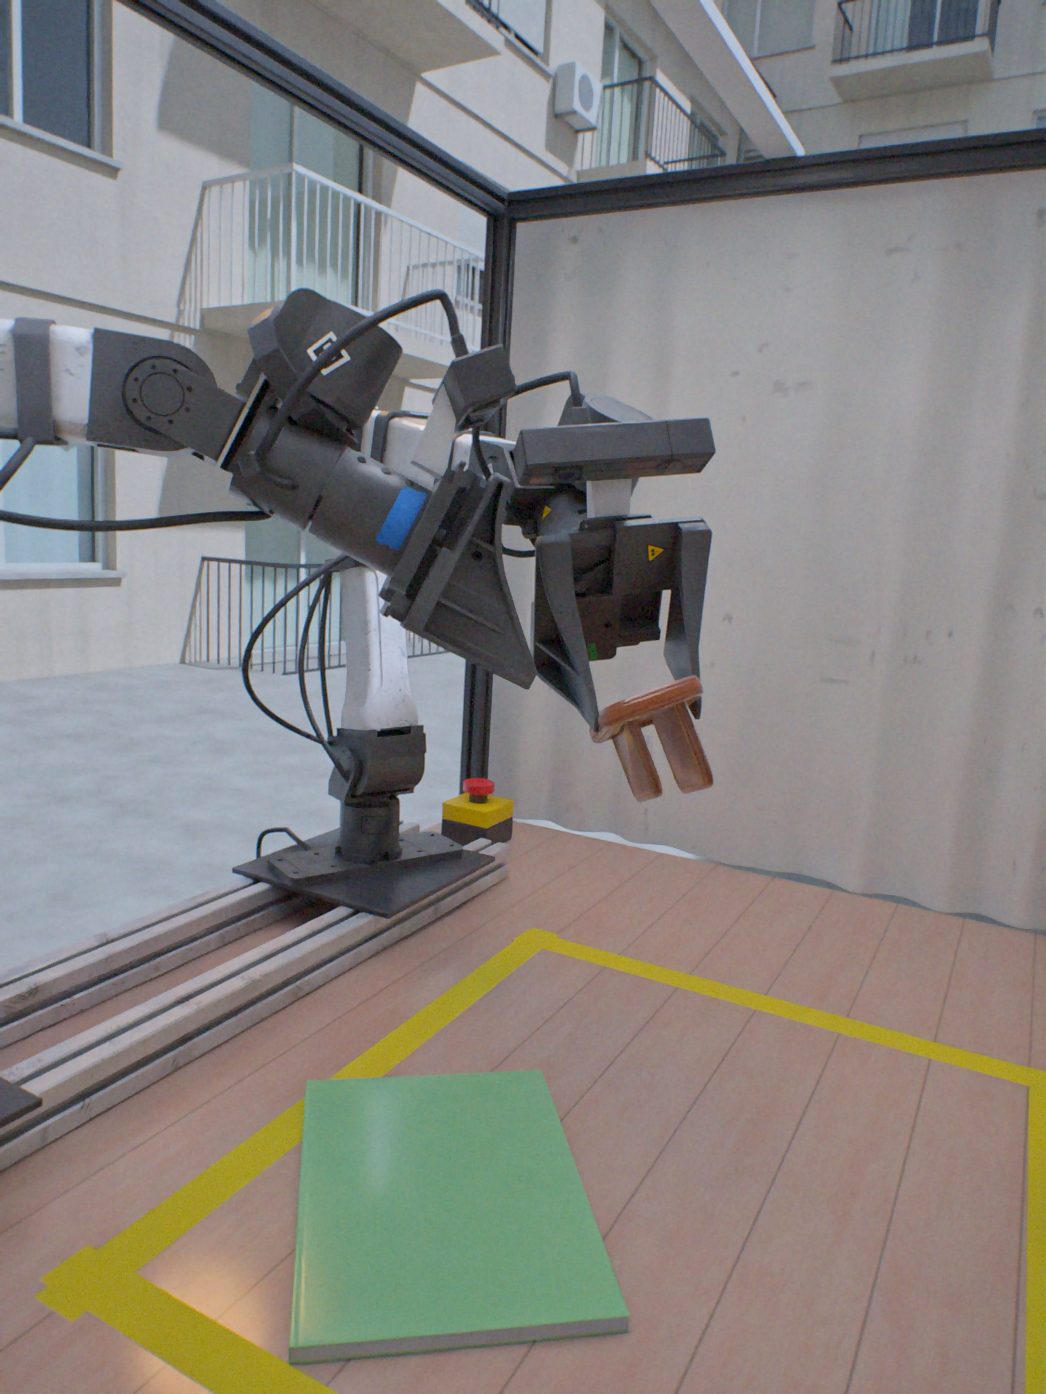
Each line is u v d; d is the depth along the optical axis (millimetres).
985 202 998
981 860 1082
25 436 482
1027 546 1022
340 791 968
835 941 994
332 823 4100
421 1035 766
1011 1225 583
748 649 1165
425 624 535
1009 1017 849
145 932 829
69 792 4315
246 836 3872
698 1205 588
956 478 1050
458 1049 749
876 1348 487
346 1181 576
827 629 1138
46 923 2963
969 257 1011
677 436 607
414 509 550
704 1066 745
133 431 502
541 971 890
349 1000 816
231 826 3983
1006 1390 465
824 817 1166
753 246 1117
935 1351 487
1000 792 1064
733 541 1166
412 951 916
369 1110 648
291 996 802
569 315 1229
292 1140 627
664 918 1029
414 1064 725
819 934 1009
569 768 1304
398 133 1006
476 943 942
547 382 630
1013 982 920
